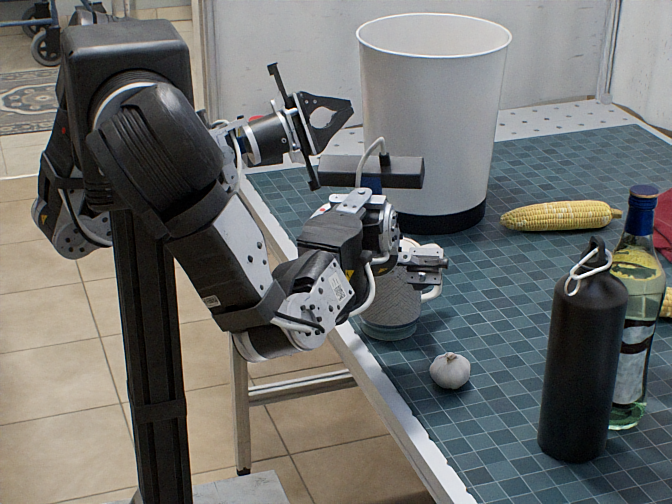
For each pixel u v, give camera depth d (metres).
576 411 1.230
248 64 2.082
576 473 1.250
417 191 1.741
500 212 1.860
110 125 1.002
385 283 1.451
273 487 1.708
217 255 1.044
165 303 1.268
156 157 0.989
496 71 1.678
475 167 1.744
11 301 3.179
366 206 1.259
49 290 3.237
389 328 1.484
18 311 3.129
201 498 1.685
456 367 1.376
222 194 1.049
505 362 1.452
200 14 3.888
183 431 1.349
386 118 1.700
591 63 2.352
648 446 1.294
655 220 1.751
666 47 2.148
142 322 1.269
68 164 1.302
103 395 2.765
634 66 2.273
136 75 1.079
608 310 1.166
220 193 1.046
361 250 1.212
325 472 2.500
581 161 2.057
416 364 1.447
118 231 1.197
